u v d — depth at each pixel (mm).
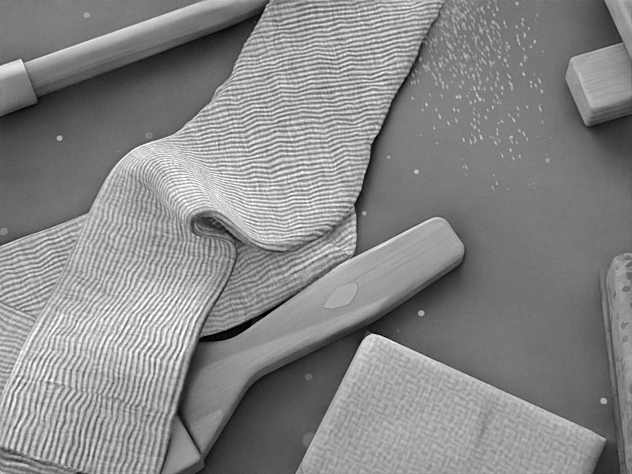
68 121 643
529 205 623
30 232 622
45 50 657
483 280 610
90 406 566
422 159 633
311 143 627
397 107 643
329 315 590
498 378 594
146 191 614
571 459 564
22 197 629
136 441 563
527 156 632
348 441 568
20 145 639
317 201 616
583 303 605
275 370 597
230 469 581
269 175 623
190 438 570
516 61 651
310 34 648
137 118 643
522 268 612
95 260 608
